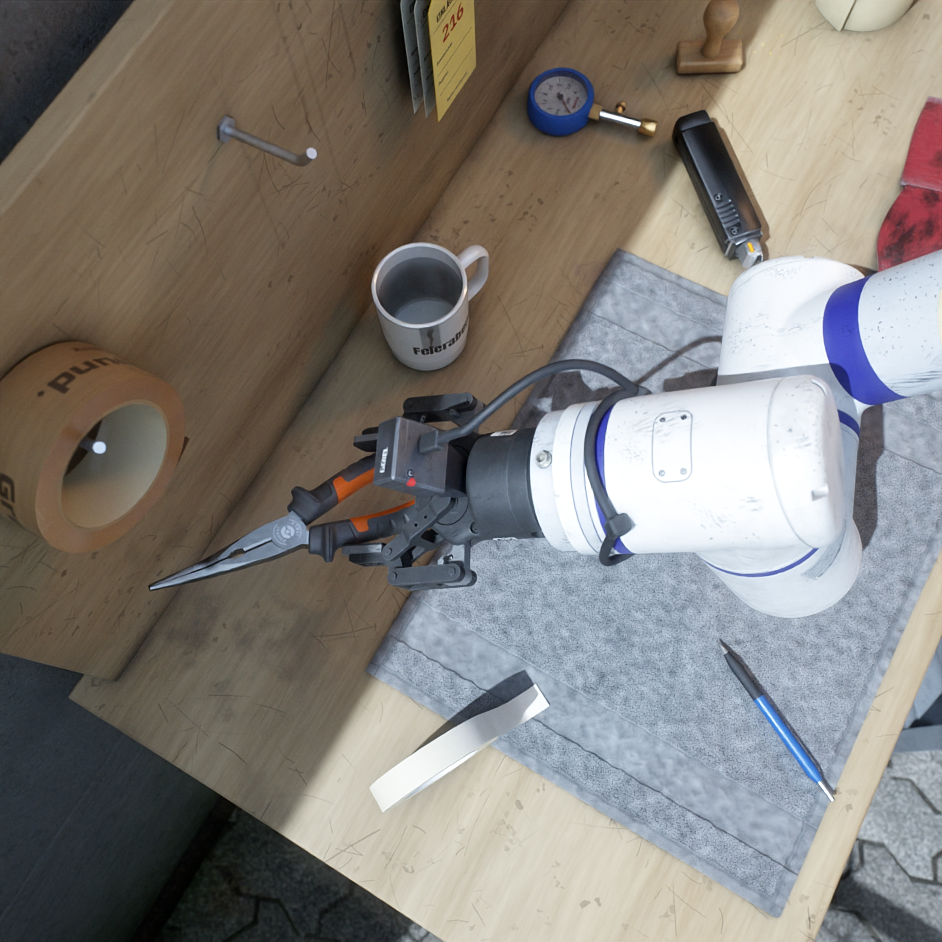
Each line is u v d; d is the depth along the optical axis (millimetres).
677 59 933
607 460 545
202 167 546
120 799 1151
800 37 946
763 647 758
